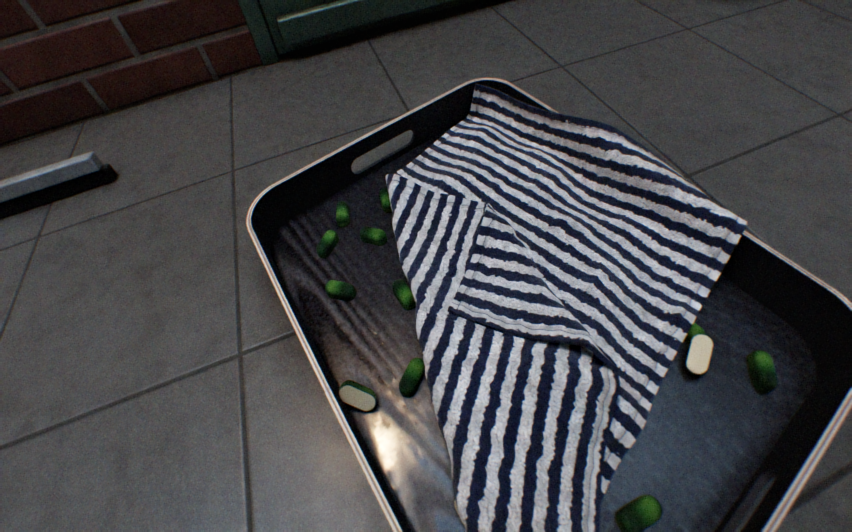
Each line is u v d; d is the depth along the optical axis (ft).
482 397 0.989
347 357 1.177
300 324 1.089
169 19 2.087
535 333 1.048
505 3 2.711
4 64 1.939
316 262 1.409
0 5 1.780
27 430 1.157
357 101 2.101
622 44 2.231
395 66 2.296
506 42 2.357
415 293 1.208
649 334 1.109
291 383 1.181
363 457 0.845
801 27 2.196
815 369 1.021
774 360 1.048
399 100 2.068
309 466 1.035
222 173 1.836
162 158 1.961
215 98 2.278
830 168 1.507
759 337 1.091
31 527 0.993
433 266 1.307
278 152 1.892
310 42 2.466
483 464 0.880
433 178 1.557
